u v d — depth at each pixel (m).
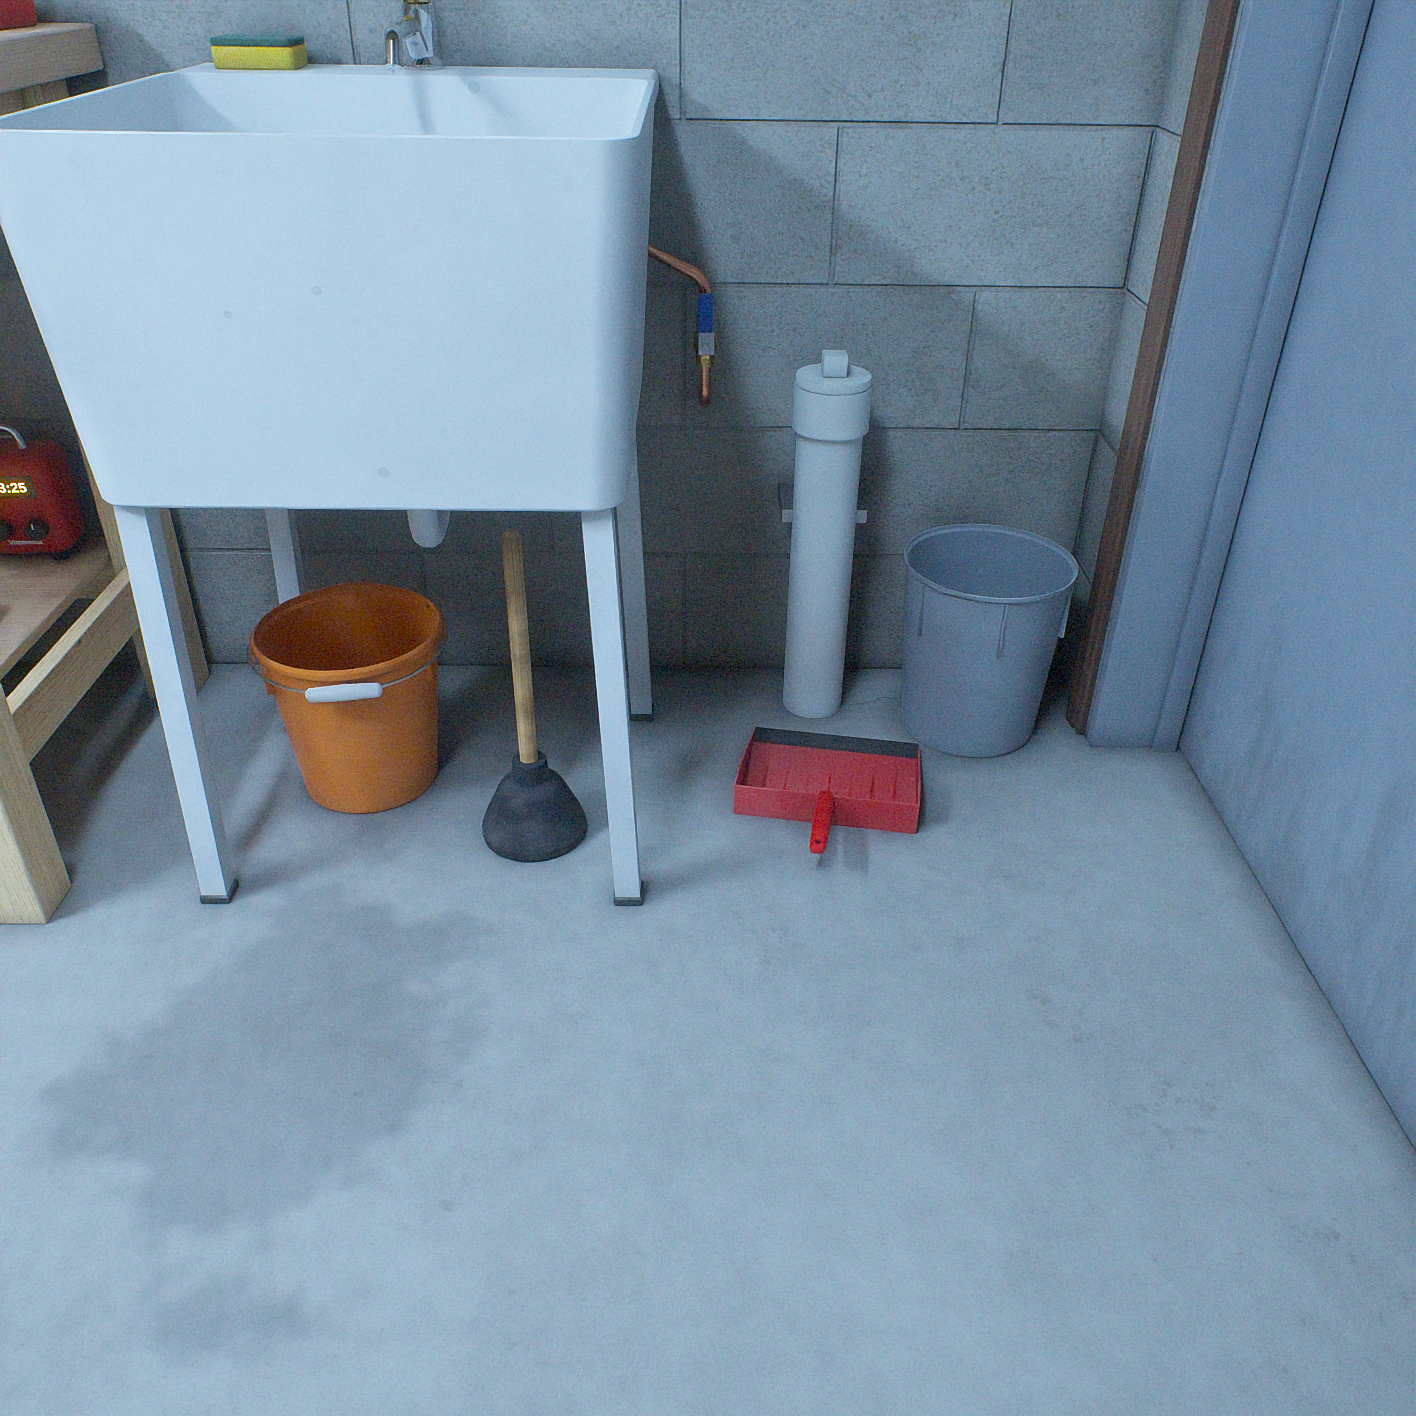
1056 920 1.477
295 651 1.657
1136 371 1.569
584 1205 1.139
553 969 1.396
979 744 1.750
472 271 1.061
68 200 1.024
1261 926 1.473
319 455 1.160
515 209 1.031
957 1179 1.168
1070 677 1.888
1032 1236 1.118
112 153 1.003
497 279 1.065
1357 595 1.301
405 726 1.581
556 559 1.865
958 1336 1.037
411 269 1.059
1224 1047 1.311
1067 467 1.792
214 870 1.455
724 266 1.635
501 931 1.447
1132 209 1.601
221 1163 1.172
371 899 1.491
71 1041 1.296
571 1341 1.029
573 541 1.849
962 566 1.830
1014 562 1.808
